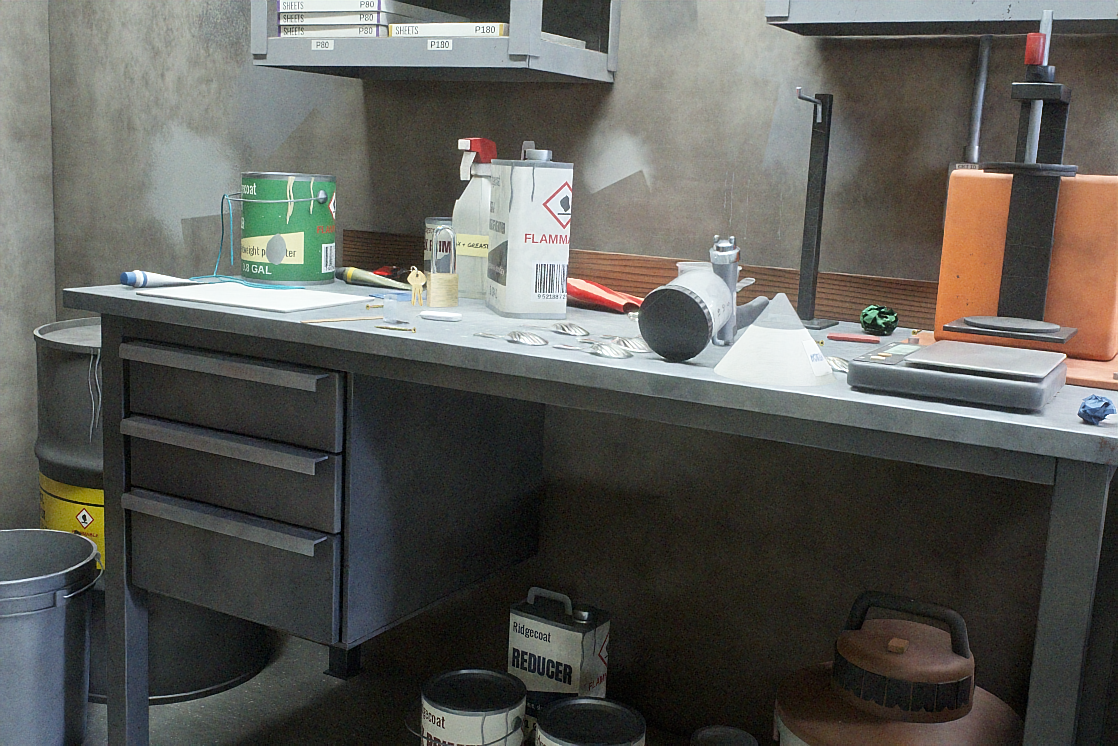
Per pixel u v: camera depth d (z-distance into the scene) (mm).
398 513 1902
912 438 1351
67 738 2212
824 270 2090
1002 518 1996
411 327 1723
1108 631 1834
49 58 2970
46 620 2122
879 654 1604
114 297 1900
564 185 1847
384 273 2284
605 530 2372
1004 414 1298
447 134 2435
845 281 2034
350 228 2587
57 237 3049
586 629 2120
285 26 2205
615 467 2343
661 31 2182
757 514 2210
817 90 2056
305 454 1779
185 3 2736
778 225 2120
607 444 2345
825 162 1946
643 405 1512
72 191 3000
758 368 1421
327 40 2148
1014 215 1638
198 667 2477
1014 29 1868
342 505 1816
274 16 2615
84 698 2254
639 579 2349
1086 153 1865
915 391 1353
